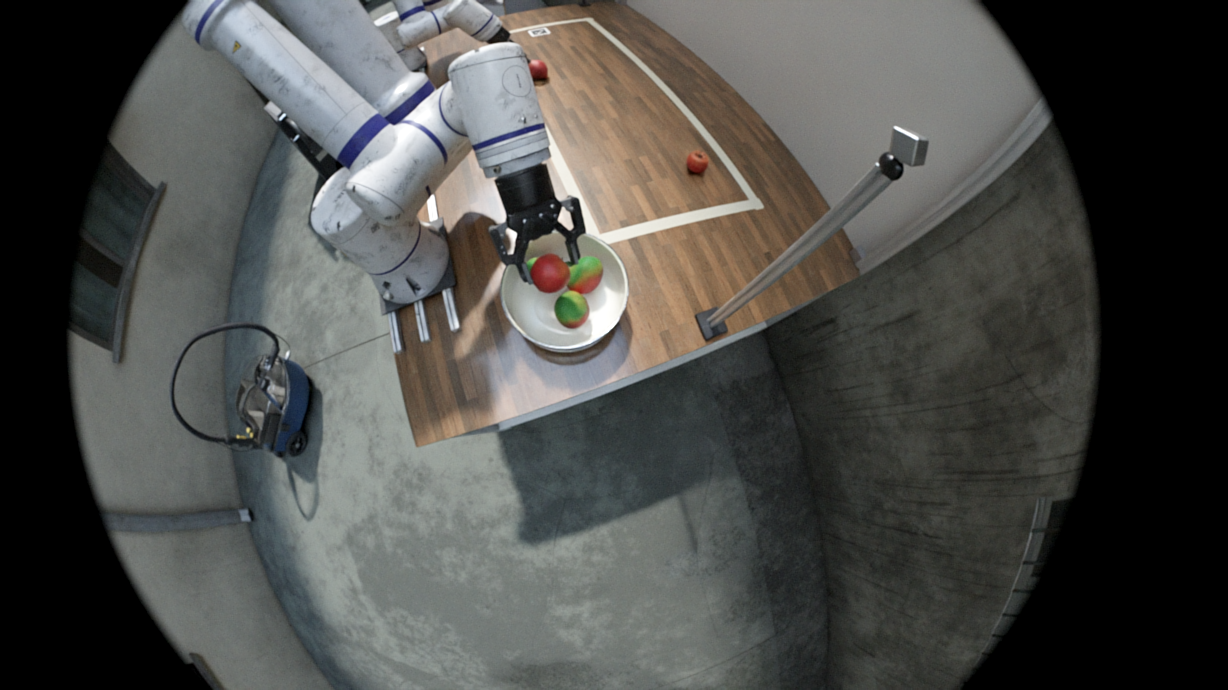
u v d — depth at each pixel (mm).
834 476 1123
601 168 781
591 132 819
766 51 668
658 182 772
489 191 761
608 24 1049
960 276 418
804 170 814
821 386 1160
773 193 778
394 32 718
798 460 1357
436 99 334
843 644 829
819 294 700
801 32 497
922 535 543
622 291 634
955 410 478
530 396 635
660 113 851
